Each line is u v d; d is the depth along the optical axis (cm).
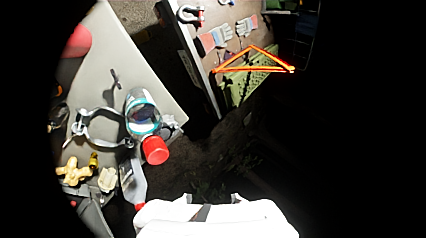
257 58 67.3
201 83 60.4
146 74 24.2
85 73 11.6
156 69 82.0
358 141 126.5
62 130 10.1
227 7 35.1
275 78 309.2
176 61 91.1
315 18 40.9
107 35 11.3
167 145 129.5
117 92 20.4
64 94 8.8
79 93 12.1
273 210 9.3
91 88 14.3
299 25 58.2
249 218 8.8
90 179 20.1
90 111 16.1
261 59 69.7
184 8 24.9
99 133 20.2
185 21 29.0
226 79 63.7
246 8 41.1
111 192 29.9
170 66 90.0
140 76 23.2
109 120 21.6
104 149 22.9
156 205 10.4
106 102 19.0
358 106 210.2
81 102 13.3
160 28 61.2
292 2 32.7
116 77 15.7
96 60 12.4
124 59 17.6
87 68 11.5
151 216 7.9
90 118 16.7
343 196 135.3
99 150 21.5
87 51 9.4
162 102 32.8
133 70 20.9
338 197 148.7
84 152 17.1
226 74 62.6
